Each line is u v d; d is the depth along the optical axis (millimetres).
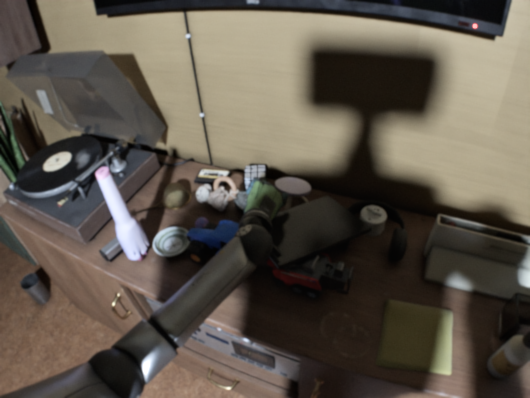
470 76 598
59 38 991
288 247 686
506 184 705
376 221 797
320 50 706
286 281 686
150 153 1010
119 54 939
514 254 621
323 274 652
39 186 869
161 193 986
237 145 991
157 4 704
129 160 991
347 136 821
